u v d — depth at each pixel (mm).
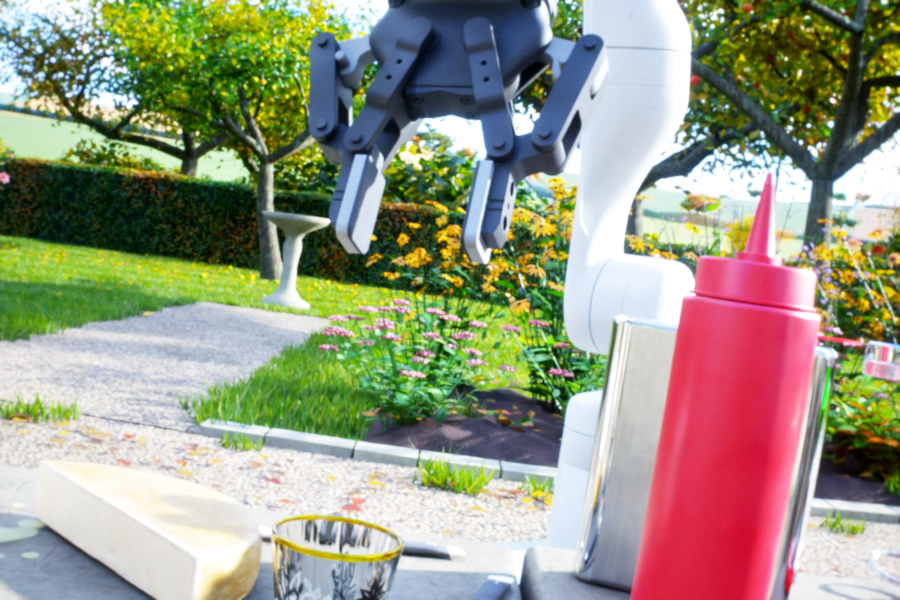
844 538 2578
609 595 487
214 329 5592
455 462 2830
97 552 425
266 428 2920
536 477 2824
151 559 397
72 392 3112
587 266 861
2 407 2653
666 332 485
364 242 418
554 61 420
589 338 865
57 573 407
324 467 2660
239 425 2903
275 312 7327
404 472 2740
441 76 423
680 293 835
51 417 2726
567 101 401
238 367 4246
